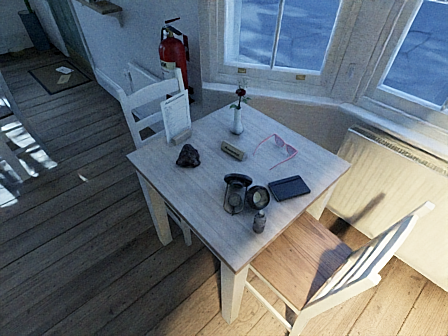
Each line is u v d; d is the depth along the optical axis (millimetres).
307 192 988
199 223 897
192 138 1215
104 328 1329
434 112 1155
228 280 948
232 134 1240
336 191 1597
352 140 1346
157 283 1493
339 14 1158
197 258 1596
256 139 1217
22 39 3661
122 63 2276
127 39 1971
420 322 1370
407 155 1232
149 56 1843
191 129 1262
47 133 2413
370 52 1179
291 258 1125
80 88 2987
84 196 1912
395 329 1346
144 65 1972
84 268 1542
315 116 1514
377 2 1065
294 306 1001
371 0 1067
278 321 1363
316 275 1075
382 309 1411
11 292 1442
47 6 3136
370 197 1441
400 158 1207
